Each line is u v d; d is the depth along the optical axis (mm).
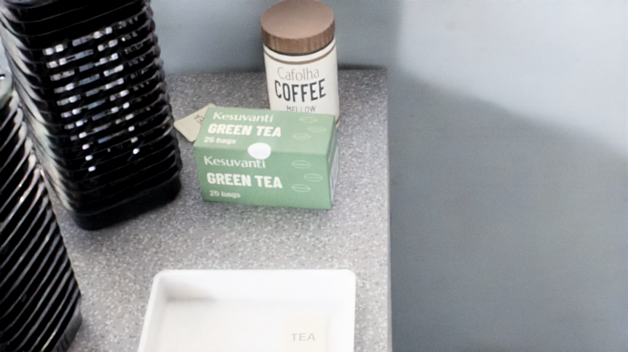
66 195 996
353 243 992
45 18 847
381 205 1029
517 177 1323
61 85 894
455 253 1425
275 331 911
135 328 928
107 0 888
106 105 937
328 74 1057
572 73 1207
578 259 1421
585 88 1220
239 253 991
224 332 913
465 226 1388
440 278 1461
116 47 907
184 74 1218
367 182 1056
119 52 912
